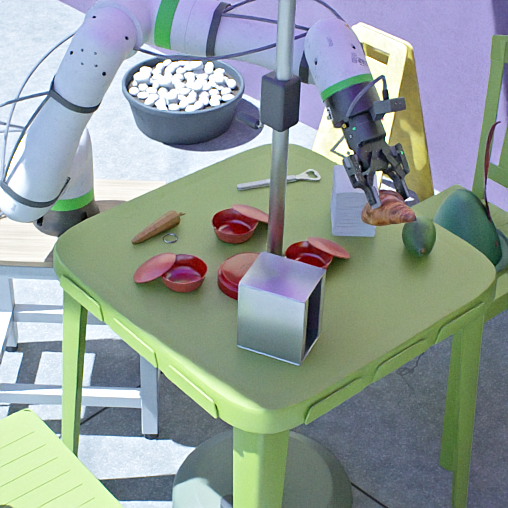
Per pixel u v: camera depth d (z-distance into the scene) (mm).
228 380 2176
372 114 2263
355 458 3018
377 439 3074
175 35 2451
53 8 4990
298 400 2140
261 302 2166
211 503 2780
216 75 4209
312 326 2285
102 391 2980
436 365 3305
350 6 3936
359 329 2299
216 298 2360
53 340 3337
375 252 2497
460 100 3775
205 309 2332
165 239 2510
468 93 3742
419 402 3187
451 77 3763
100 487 2325
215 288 2385
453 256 2495
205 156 4118
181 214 2551
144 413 2994
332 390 2177
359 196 2487
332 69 2271
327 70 2276
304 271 2196
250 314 2191
